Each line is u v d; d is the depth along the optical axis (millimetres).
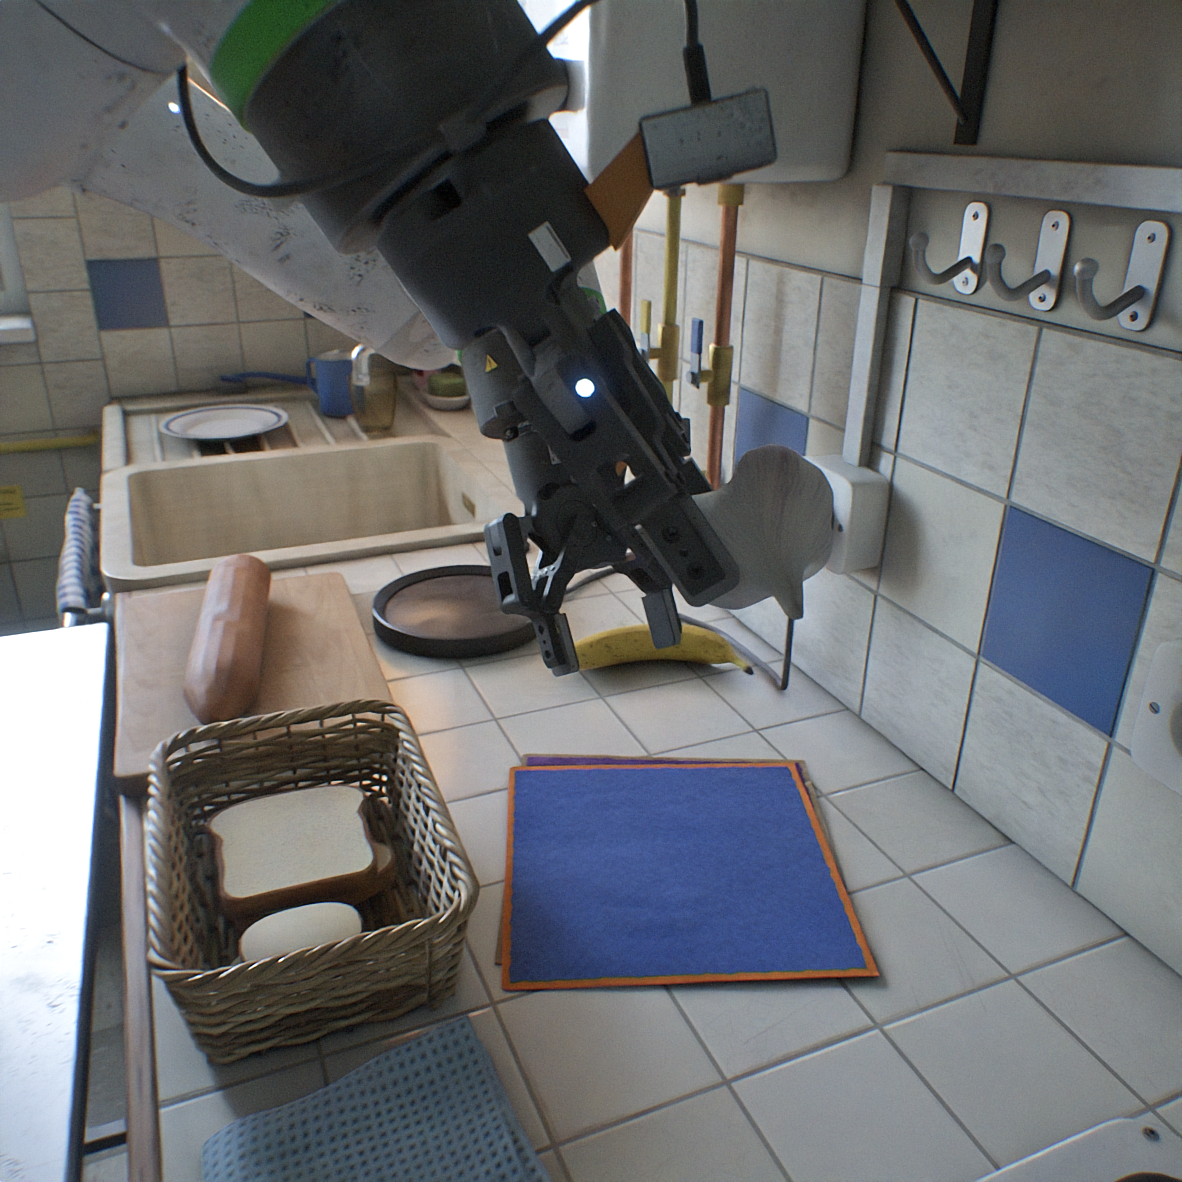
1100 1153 518
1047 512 674
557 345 343
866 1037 593
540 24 766
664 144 337
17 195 398
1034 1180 504
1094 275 569
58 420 1852
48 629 1986
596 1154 524
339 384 1758
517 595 628
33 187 396
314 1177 500
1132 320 599
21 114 357
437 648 991
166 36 354
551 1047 584
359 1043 585
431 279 350
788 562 380
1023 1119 545
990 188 671
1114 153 597
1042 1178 505
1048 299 653
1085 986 629
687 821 765
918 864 730
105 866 2046
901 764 843
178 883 635
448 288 349
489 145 333
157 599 1063
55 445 1821
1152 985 630
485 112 311
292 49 314
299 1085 560
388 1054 551
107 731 929
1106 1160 514
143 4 338
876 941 662
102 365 1845
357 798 715
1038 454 673
